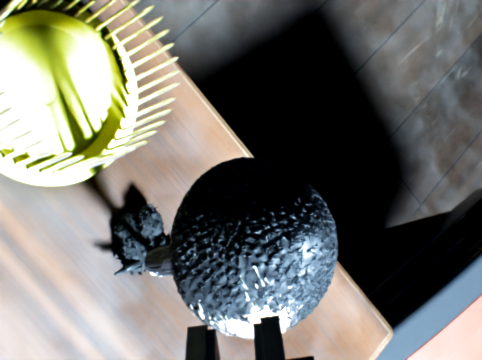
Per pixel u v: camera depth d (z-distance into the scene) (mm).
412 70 1742
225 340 473
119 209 456
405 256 1148
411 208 1705
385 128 1699
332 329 502
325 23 1666
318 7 1663
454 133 1770
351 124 1666
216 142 484
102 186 453
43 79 439
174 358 460
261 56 1599
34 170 425
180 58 1529
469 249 1129
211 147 482
